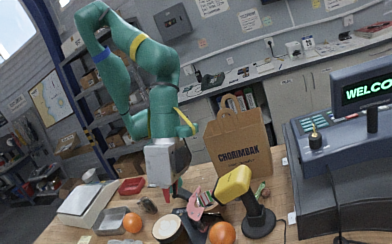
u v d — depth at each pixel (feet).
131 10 7.368
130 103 7.848
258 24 6.611
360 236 1.368
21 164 12.067
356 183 1.391
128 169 8.855
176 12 6.737
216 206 2.191
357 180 1.407
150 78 8.400
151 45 1.610
